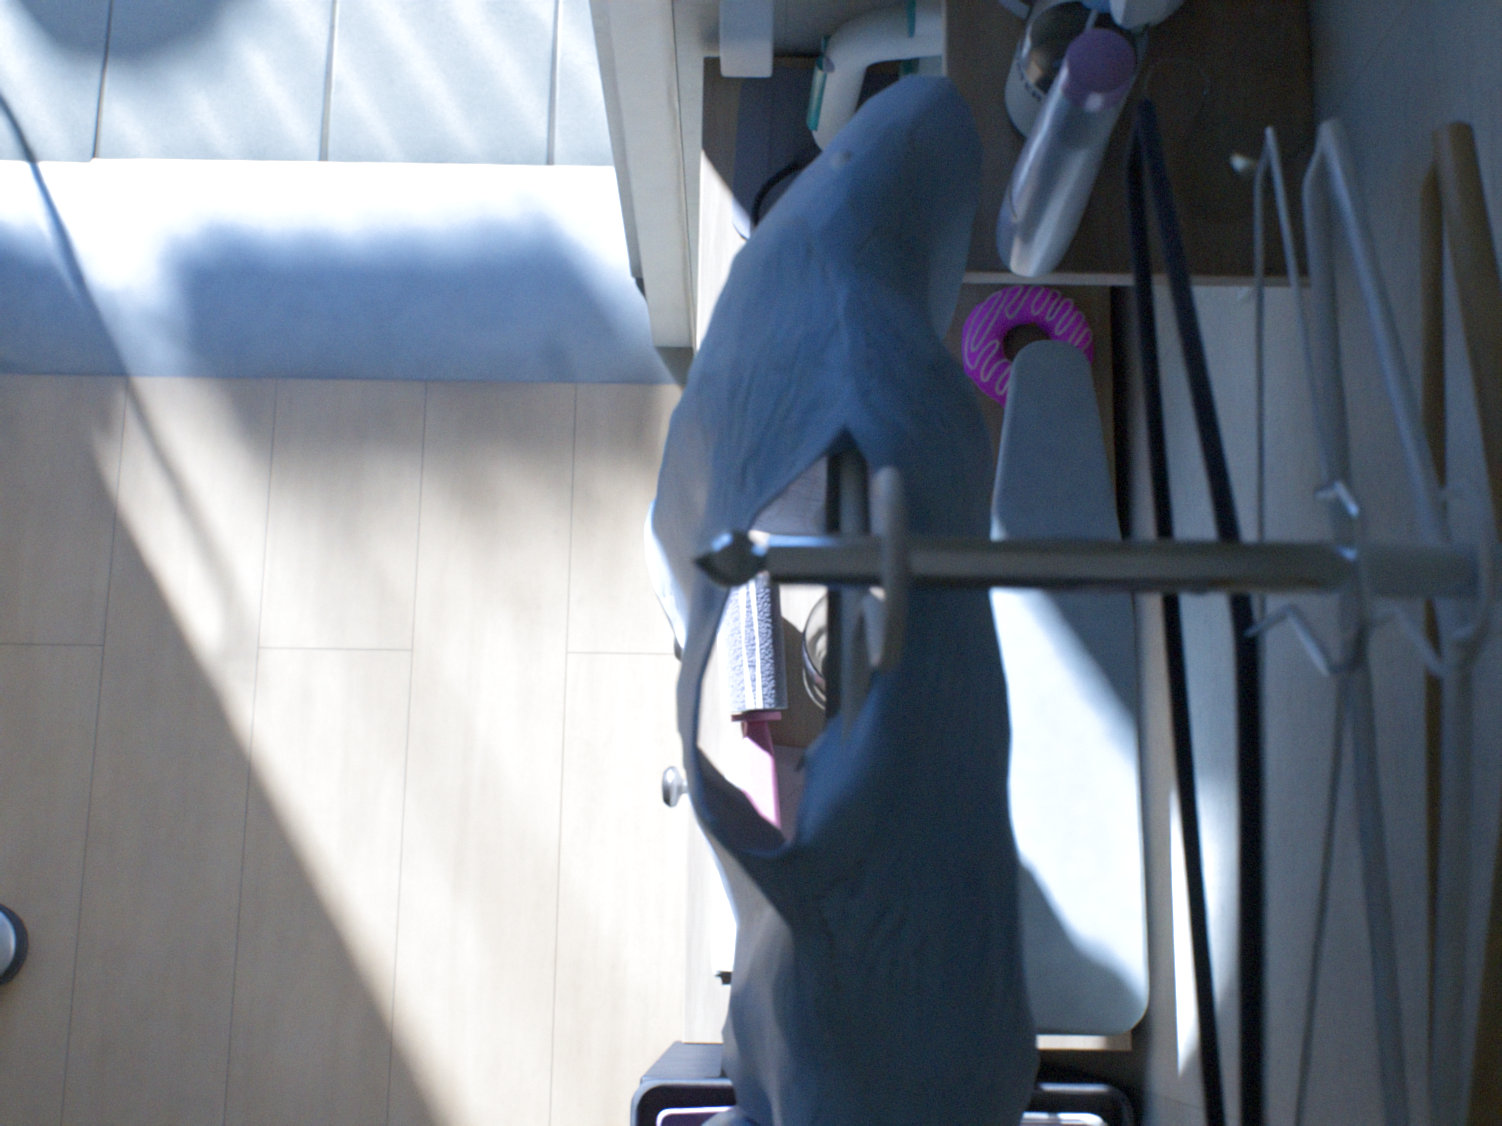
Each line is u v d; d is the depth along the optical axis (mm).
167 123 2426
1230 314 1161
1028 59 916
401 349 2356
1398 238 862
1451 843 557
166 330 2361
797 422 594
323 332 2360
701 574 640
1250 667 549
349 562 2302
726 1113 923
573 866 2223
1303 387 1006
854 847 537
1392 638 862
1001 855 586
